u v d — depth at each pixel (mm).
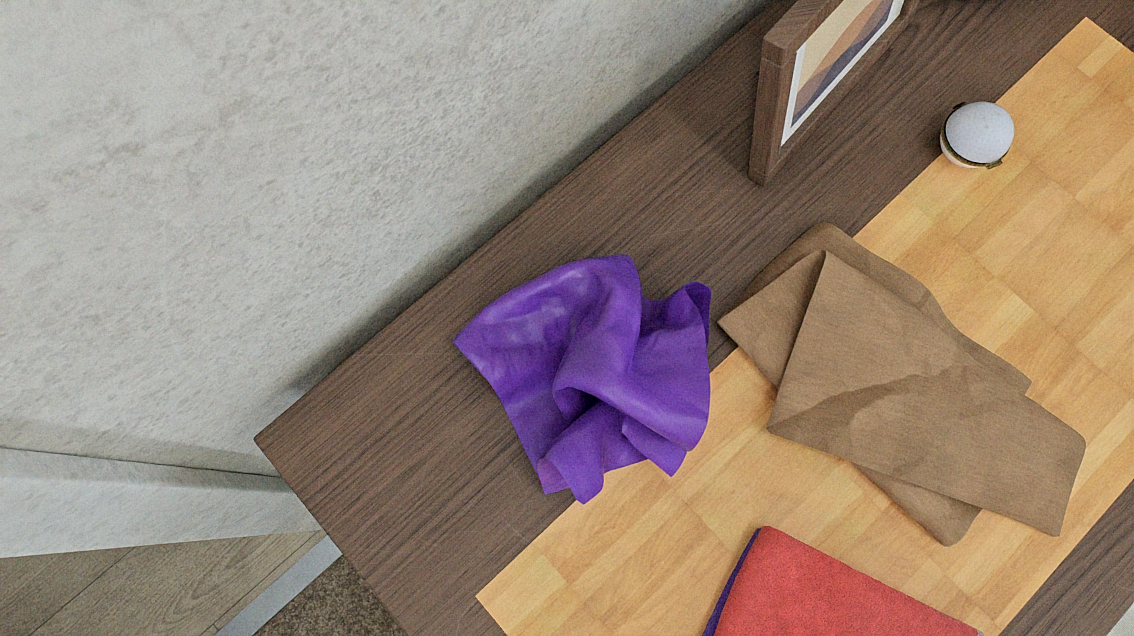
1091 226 462
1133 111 485
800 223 465
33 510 325
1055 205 466
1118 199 467
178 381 366
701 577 407
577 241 462
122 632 1105
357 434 430
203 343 356
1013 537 412
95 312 283
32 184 219
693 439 370
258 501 545
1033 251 458
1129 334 443
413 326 448
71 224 241
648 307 444
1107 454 424
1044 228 462
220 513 504
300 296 390
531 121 431
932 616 384
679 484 421
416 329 447
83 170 228
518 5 331
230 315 355
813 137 481
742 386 436
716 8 506
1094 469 421
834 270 418
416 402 435
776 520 415
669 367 386
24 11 180
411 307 451
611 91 484
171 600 1117
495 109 389
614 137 482
